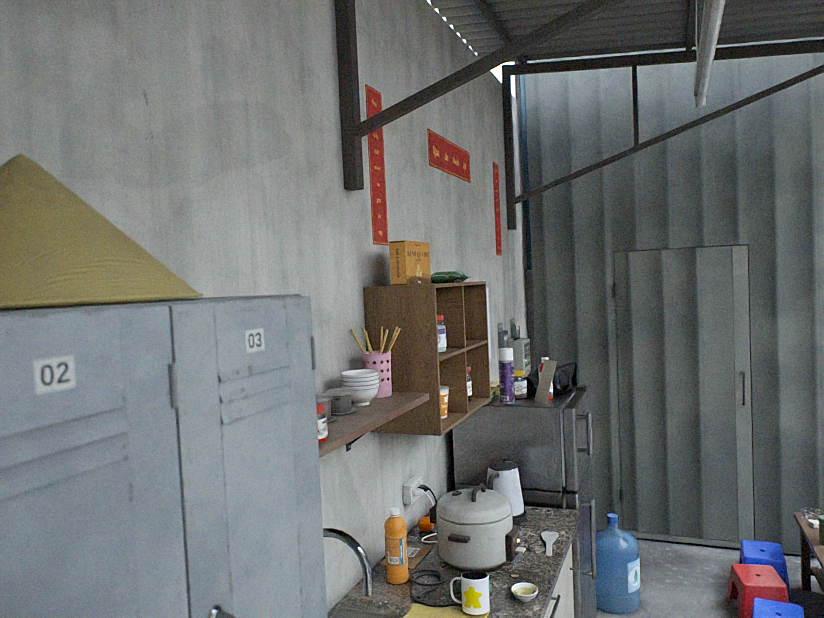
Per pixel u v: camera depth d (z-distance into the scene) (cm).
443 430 209.9
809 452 384.6
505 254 401.1
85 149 114.0
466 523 205.7
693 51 361.8
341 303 200.6
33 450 55.2
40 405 56.1
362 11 220.0
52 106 108.1
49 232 70.3
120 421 64.1
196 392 74.4
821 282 377.1
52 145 107.9
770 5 309.8
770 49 347.4
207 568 75.4
